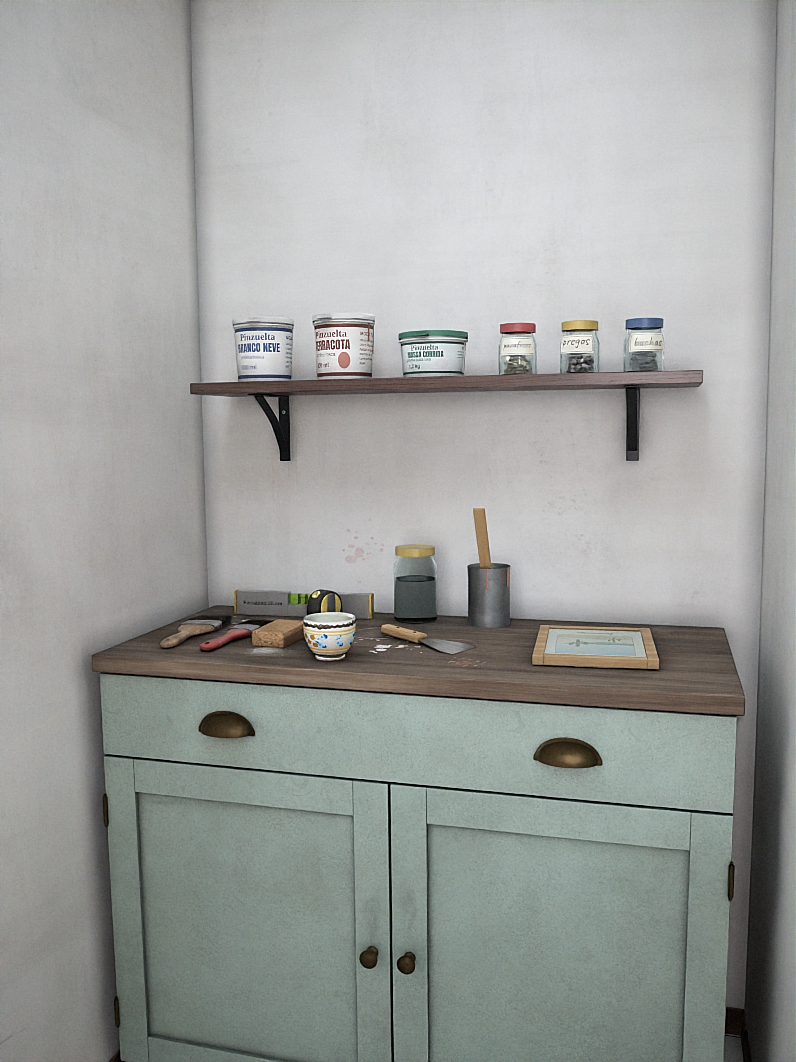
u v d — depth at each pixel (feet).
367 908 5.071
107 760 5.420
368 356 5.939
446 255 6.126
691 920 4.596
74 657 5.301
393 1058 5.180
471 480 6.247
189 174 6.464
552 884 4.801
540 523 6.153
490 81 5.926
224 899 5.344
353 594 6.279
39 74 4.881
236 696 5.144
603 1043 4.822
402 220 6.179
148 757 5.342
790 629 4.495
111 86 5.524
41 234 4.936
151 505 6.079
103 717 5.395
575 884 4.768
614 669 4.902
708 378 5.770
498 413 6.148
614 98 5.736
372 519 6.466
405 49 6.049
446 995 5.033
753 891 5.806
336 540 6.555
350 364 5.860
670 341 5.807
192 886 5.393
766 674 5.431
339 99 6.203
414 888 4.982
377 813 4.992
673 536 5.932
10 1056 4.805
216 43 6.392
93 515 5.455
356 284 6.312
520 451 6.137
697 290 5.731
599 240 5.855
